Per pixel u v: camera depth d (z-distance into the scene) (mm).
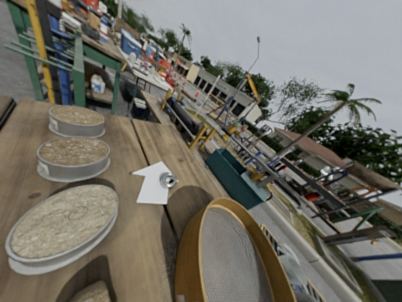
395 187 2176
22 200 148
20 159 176
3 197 143
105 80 1723
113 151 272
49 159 162
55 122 219
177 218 236
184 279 145
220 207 268
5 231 128
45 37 469
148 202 226
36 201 153
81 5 2249
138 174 262
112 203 162
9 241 104
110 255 152
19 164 171
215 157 773
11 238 106
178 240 212
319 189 2795
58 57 707
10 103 234
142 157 309
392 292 1549
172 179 297
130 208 203
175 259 185
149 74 1664
